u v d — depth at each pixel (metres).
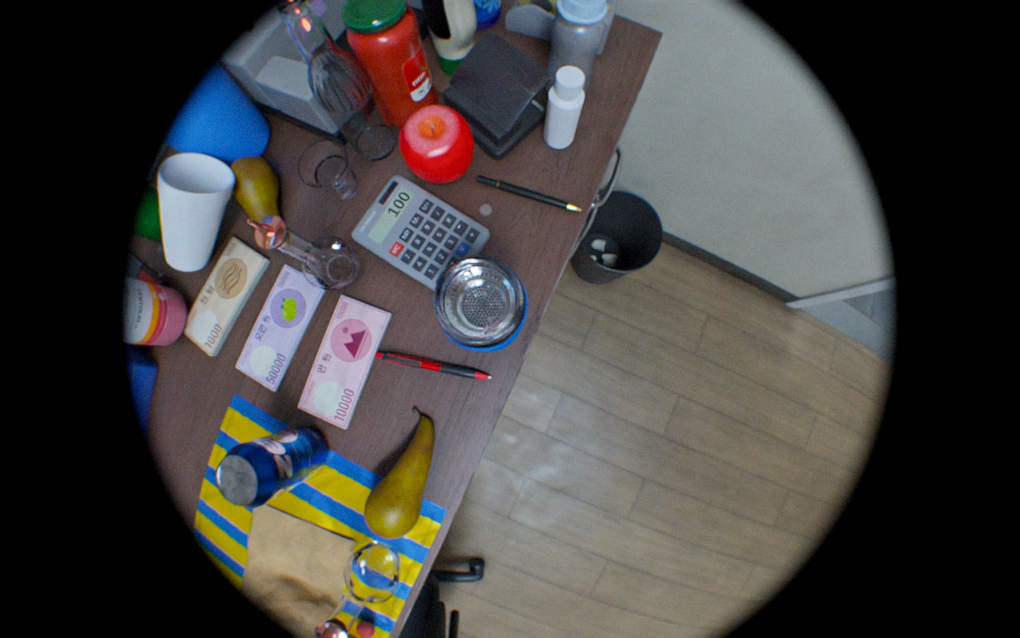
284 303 0.408
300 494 0.382
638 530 1.052
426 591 0.618
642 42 0.460
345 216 0.427
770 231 0.845
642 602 1.019
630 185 0.957
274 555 0.366
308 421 0.395
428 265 0.403
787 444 1.080
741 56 0.467
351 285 0.415
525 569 1.039
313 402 0.390
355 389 0.392
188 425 0.393
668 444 1.087
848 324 1.131
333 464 0.387
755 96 0.523
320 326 0.409
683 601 1.015
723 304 1.145
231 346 0.407
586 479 1.076
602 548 1.046
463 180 0.432
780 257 0.927
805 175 0.619
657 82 0.599
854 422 1.084
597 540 1.050
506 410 1.105
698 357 1.123
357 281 0.416
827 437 1.080
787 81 0.459
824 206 0.663
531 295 0.412
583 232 0.707
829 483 1.057
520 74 0.376
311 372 0.395
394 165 0.435
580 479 1.076
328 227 0.425
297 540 0.372
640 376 1.116
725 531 1.046
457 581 0.954
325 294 0.414
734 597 1.011
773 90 0.491
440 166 0.367
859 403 1.093
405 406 0.397
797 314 1.139
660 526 1.053
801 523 1.041
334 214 0.428
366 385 0.400
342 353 0.398
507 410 1.105
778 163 0.632
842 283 0.872
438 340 0.406
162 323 0.356
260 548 0.366
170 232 0.337
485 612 1.020
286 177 0.435
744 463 1.075
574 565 1.039
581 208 0.426
